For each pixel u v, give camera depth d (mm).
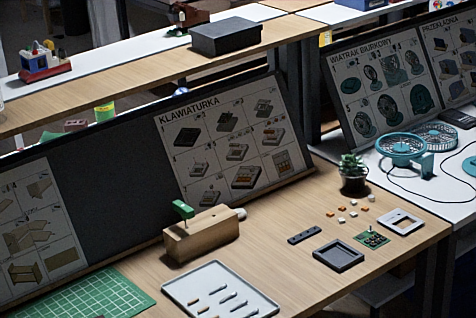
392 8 2200
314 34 2049
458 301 2832
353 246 1911
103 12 4612
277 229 2002
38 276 1817
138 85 1769
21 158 1872
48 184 1841
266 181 2167
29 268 1806
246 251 1924
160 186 1997
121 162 1944
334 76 2314
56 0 6268
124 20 4644
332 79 2310
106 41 4710
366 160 2299
